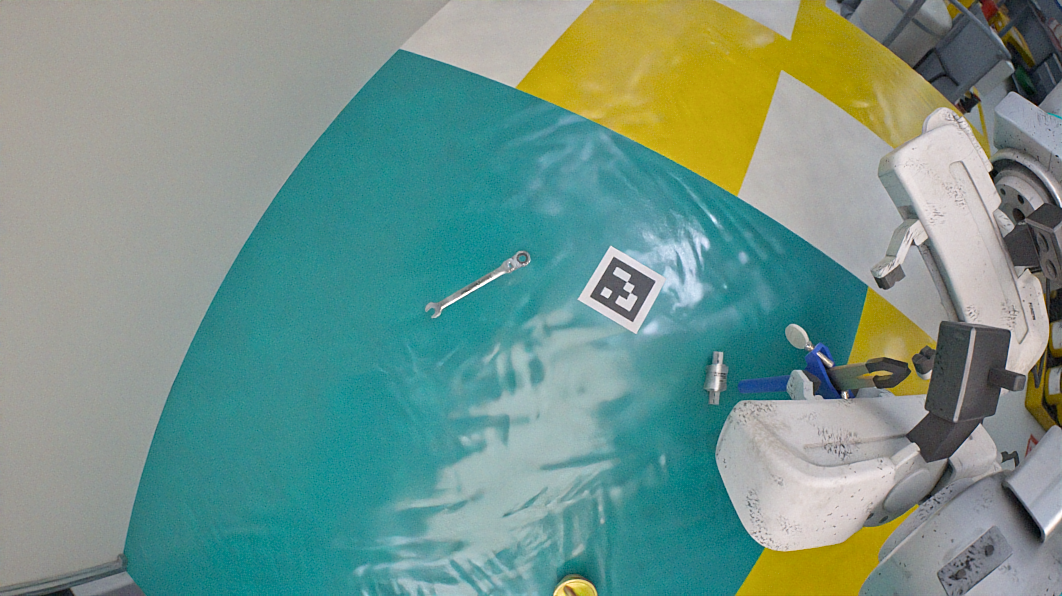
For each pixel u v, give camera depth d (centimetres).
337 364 51.2
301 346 51.8
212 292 52.8
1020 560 5.1
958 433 11.6
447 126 59.1
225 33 32.9
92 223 28.0
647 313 52.4
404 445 48.9
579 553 45.6
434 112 59.8
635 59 62.2
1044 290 32.7
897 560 10.0
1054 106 10.8
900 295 52.5
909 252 54.2
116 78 23.0
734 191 56.3
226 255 52.7
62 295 26.3
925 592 7.9
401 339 52.0
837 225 55.2
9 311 18.8
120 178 29.6
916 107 62.4
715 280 53.3
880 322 51.5
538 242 54.7
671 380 50.4
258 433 48.9
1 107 11.1
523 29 64.0
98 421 35.6
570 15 64.9
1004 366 10.6
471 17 65.1
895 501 14.5
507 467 48.3
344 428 49.3
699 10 66.0
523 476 48.0
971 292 17.1
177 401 49.7
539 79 61.1
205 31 30.2
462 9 65.8
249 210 53.2
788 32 65.5
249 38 36.5
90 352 32.5
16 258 18.6
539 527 46.5
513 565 45.3
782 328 51.7
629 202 55.9
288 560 44.7
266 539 45.3
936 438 12.4
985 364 10.6
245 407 49.8
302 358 51.4
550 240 54.7
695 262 53.9
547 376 50.8
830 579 42.6
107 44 19.7
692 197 56.1
